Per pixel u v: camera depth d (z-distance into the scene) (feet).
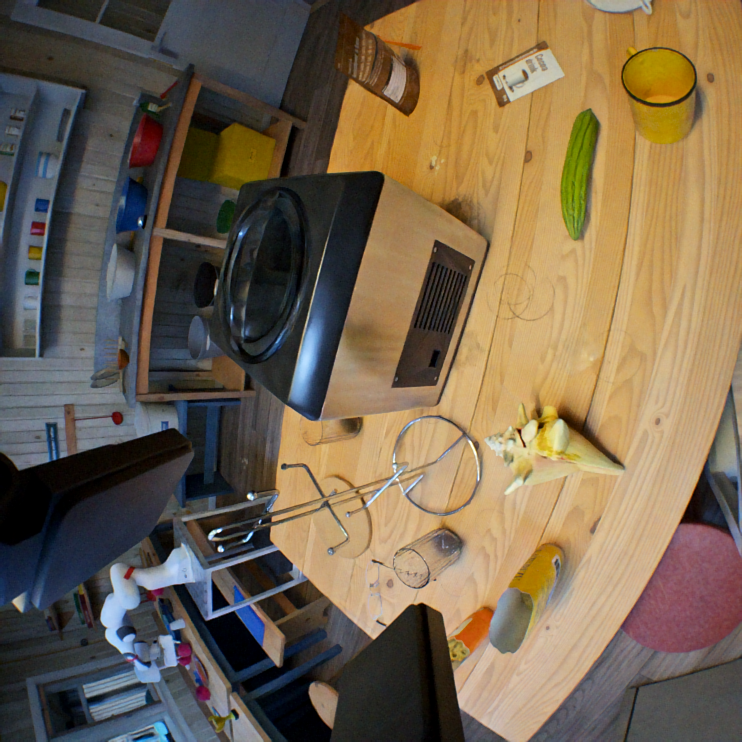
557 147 1.324
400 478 1.987
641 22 0.928
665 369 1.091
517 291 1.514
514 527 1.512
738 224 0.854
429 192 1.825
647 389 1.140
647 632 1.666
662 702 2.086
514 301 1.525
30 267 5.196
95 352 6.619
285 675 5.128
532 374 1.474
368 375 1.329
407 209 1.139
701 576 1.491
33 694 4.689
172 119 4.858
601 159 1.197
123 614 4.250
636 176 1.107
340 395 1.264
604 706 2.773
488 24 1.466
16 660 5.225
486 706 1.517
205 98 6.577
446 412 1.783
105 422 7.151
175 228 7.211
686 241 1.004
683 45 0.835
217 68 6.134
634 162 1.106
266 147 6.724
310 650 6.809
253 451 8.061
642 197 1.103
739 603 1.283
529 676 1.376
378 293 1.201
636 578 1.111
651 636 1.641
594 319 1.282
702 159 0.909
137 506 0.196
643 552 1.106
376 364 1.336
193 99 5.041
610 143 1.159
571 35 1.172
